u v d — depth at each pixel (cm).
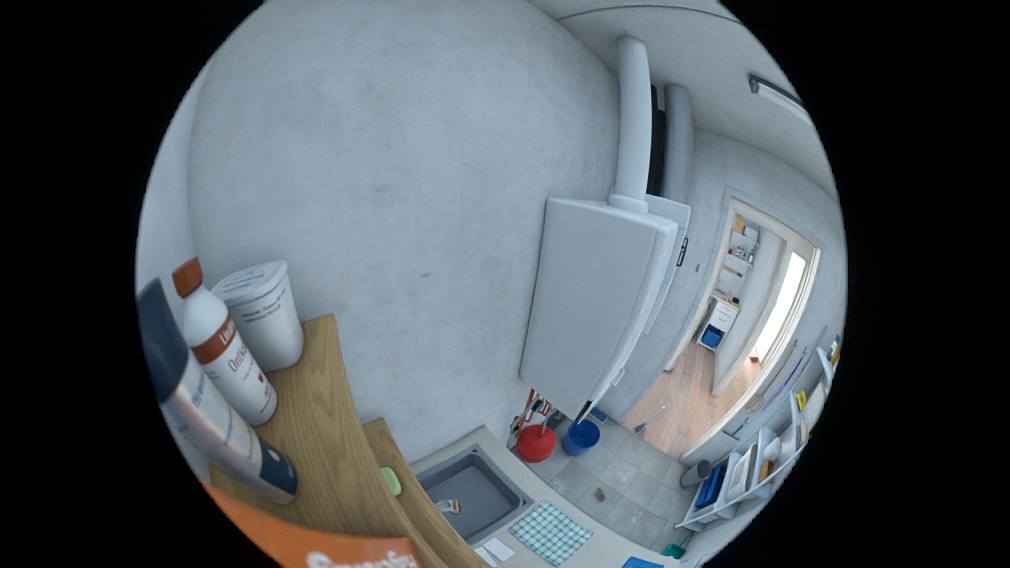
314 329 26.1
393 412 50.1
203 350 5.4
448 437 74.2
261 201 18.3
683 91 40.7
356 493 9.1
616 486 100.4
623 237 42.4
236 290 12.7
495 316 61.9
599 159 68.1
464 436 81.9
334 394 17.6
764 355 152.8
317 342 23.9
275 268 18.2
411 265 39.9
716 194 73.6
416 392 53.0
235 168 12.8
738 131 40.4
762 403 44.2
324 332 26.0
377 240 33.9
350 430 14.5
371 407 44.6
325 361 21.3
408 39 20.1
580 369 60.0
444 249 43.3
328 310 31.7
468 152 37.9
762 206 48.0
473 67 29.6
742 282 192.4
